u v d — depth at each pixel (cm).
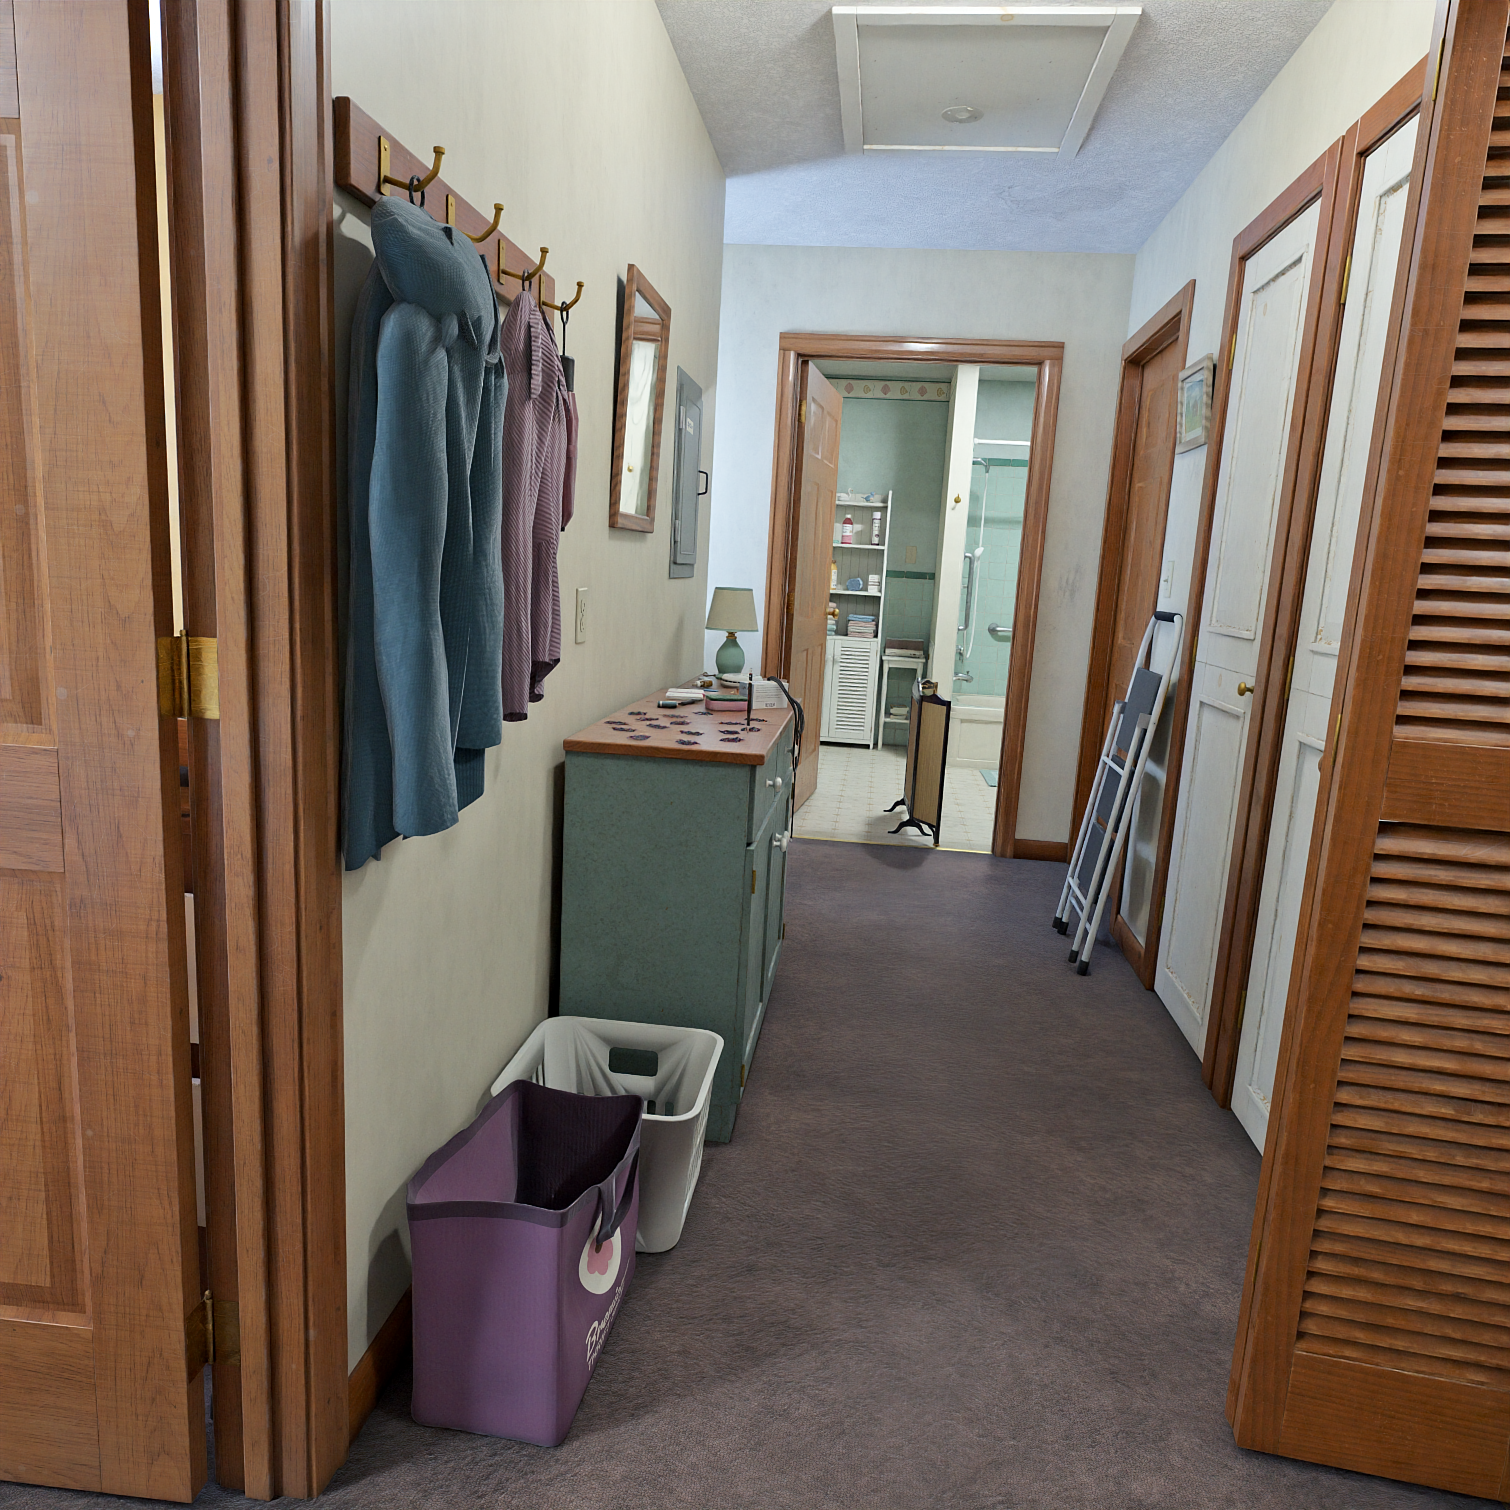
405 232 116.3
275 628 116.7
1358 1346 145.4
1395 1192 140.4
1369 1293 143.3
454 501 124.3
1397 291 127.9
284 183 109.1
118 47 104.1
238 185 109.0
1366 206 212.8
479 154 157.8
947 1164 221.5
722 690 327.9
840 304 438.6
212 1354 133.4
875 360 444.8
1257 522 262.3
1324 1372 145.8
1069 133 309.7
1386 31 208.7
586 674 237.1
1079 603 447.6
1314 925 137.7
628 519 257.9
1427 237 122.3
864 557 736.5
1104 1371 165.7
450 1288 144.6
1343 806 133.8
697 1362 162.8
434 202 139.8
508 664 164.5
